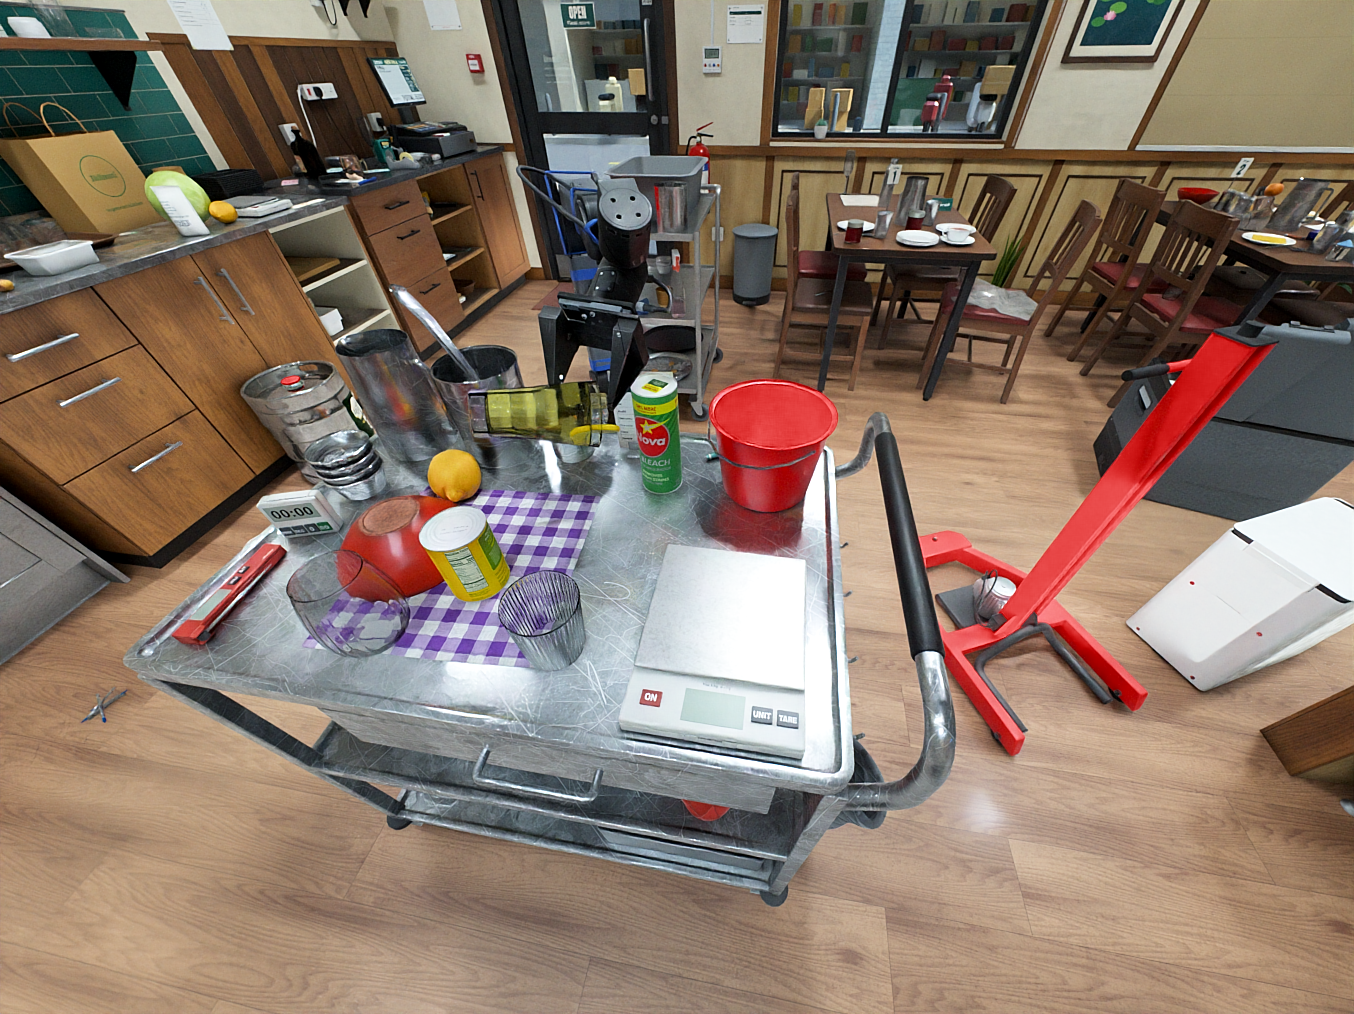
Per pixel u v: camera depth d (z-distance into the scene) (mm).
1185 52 2581
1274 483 1741
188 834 1147
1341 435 1560
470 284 3426
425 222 2746
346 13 2748
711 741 470
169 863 1106
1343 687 1391
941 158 3062
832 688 522
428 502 656
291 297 2046
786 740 454
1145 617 1477
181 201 1659
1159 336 2270
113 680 1436
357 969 974
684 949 992
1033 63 2705
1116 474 1030
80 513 1528
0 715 1361
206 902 1054
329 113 2711
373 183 2357
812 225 3437
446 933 1013
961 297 2179
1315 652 1472
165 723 1341
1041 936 1003
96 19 1791
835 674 531
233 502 1969
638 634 573
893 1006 931
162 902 1055
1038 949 988
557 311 565
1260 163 2844
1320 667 1436
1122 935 1003
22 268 1465
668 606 554
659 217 1808
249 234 1838
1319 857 1097
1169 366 862
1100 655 1380
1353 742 1103
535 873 1087
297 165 2490
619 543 681
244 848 1126
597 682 529
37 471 1394
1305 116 2673
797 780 447
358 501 750
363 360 701
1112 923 1017
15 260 1382
